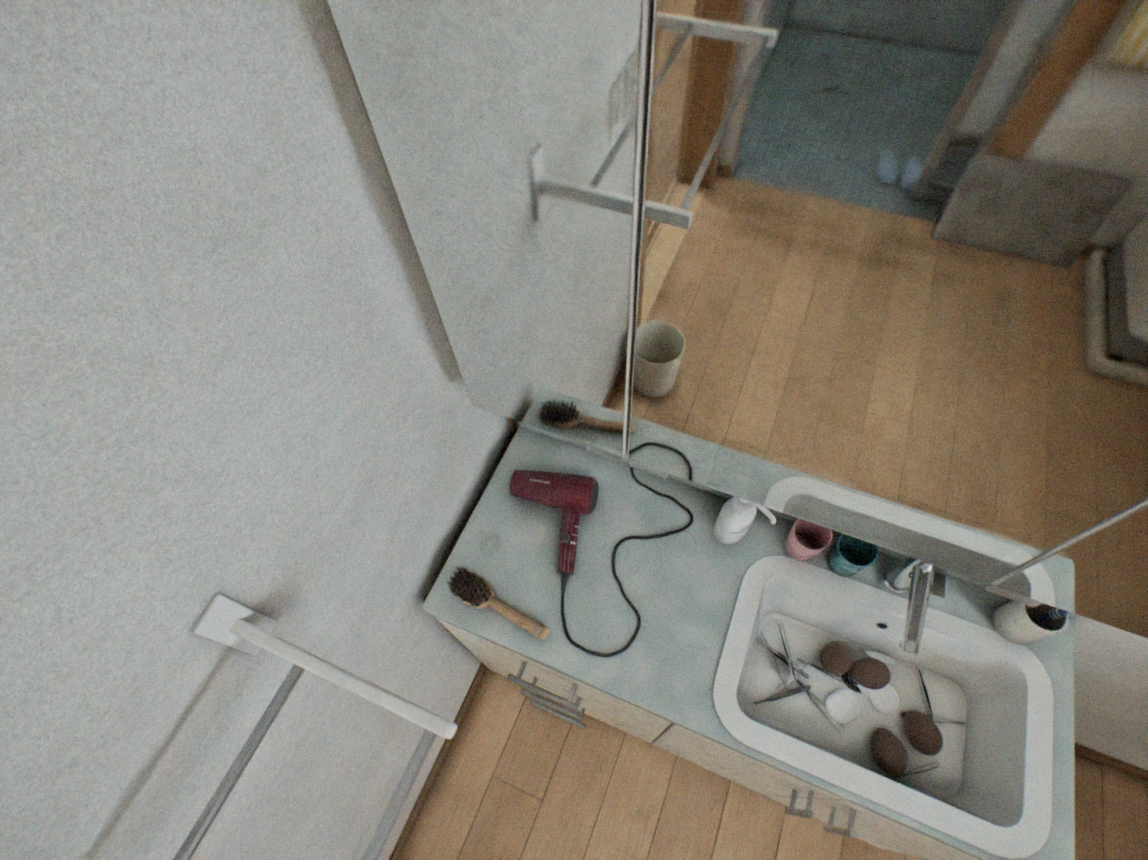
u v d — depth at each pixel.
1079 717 1.520
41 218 0.409
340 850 1.262
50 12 0.379
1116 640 1.149
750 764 1.171
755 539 1.225
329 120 0.617
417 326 0.899
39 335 0.430
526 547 1.235
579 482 1.216
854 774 1.003
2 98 0.370
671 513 1.262
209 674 0.711
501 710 1.835
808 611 1.236
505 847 1.656
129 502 0.540
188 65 0.468
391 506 0.999
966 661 1.144
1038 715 1.038
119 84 0.428
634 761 1.751
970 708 1.169
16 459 0.442
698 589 1.177
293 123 0.577
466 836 1.673
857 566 1.100
